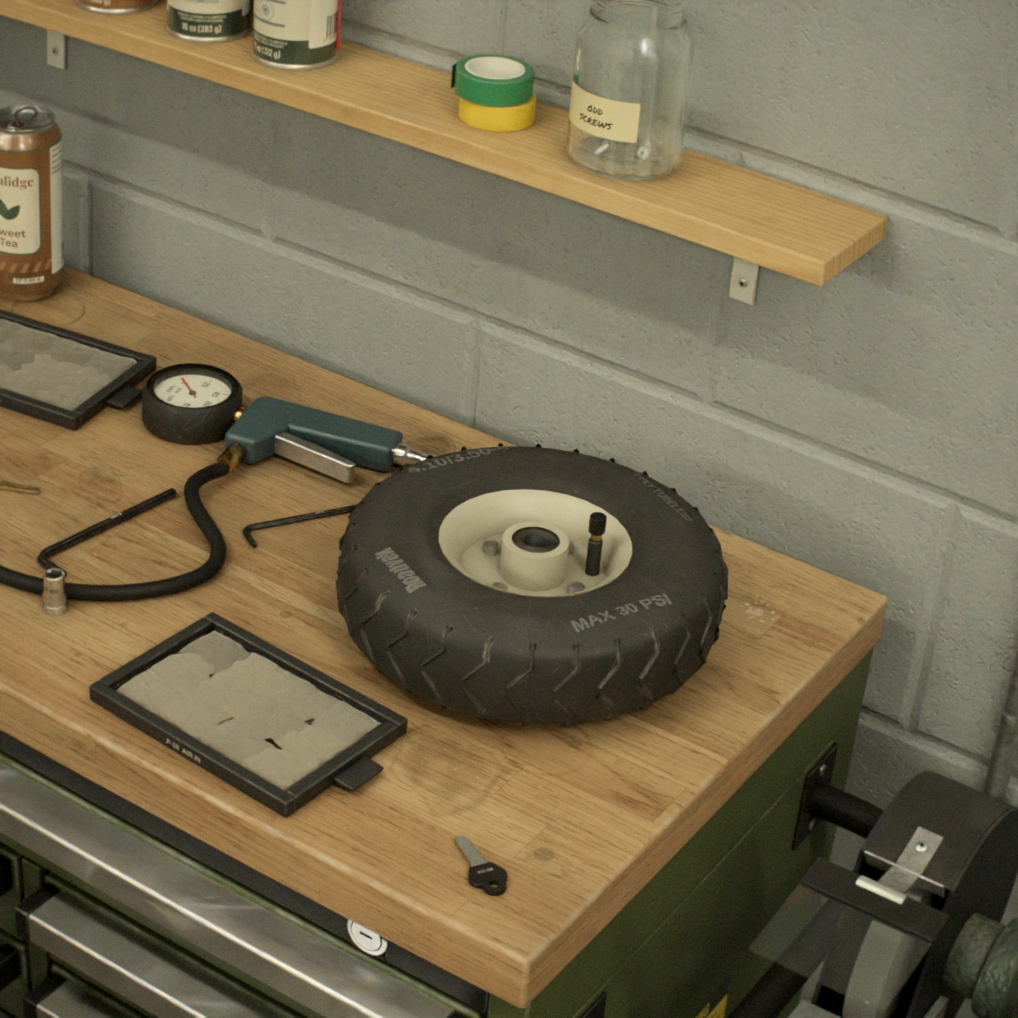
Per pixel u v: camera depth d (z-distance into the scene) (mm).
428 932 1314
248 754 1400
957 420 1556
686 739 1461
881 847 1251
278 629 1528
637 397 1704
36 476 1666
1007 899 1371
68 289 1919
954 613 1624
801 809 1623
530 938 1293
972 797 1288
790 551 1684
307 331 1866
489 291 1741
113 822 1466
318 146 1776
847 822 1620
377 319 1817
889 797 1728
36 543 1592
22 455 1689
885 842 1252
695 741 1460
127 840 1455
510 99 1569
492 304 1745
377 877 1328
